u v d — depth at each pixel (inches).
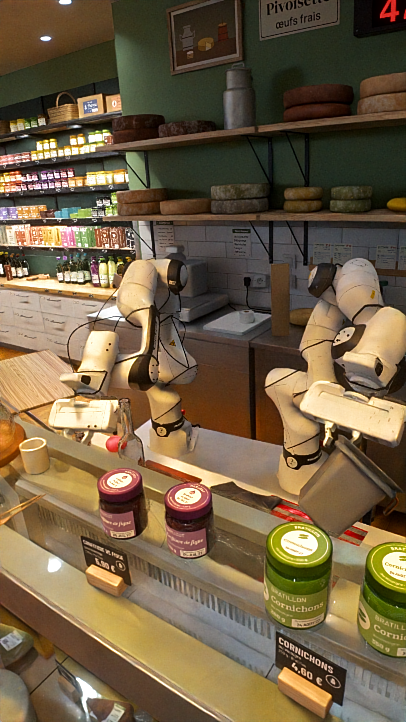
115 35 115.81
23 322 194.69
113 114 135.24
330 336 55.09
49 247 176.39
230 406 103.71
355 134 92.51
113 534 24.91
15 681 36.23
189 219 104.67
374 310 45.37
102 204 160.46
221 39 100.74
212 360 102.29
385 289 93.94
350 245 100.34
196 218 103.54
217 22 99.91
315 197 92.30
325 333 55.06
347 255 101.27
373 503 30.11
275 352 92.51
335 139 95.01
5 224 205.32
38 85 167.72
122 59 117.05
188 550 23.16
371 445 87.19
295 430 56.60
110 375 48.92
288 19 91.82
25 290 186.52
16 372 103.24
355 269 47.60
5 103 180.72
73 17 121.15
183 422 69.09
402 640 17.22
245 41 98.35
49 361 108.49
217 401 105.39
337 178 97.45
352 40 86.89
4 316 201.58
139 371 49.41
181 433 68.35
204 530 22.99
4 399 83.17
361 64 87.50
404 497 86.75
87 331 172.73
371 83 76.55
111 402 46.24
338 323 55.40
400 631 17.07
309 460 57.55
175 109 113.44
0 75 176.30
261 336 97.34
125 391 122.38
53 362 107.71
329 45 89.47
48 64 161.76
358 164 94.15
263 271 114.47
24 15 116.21
